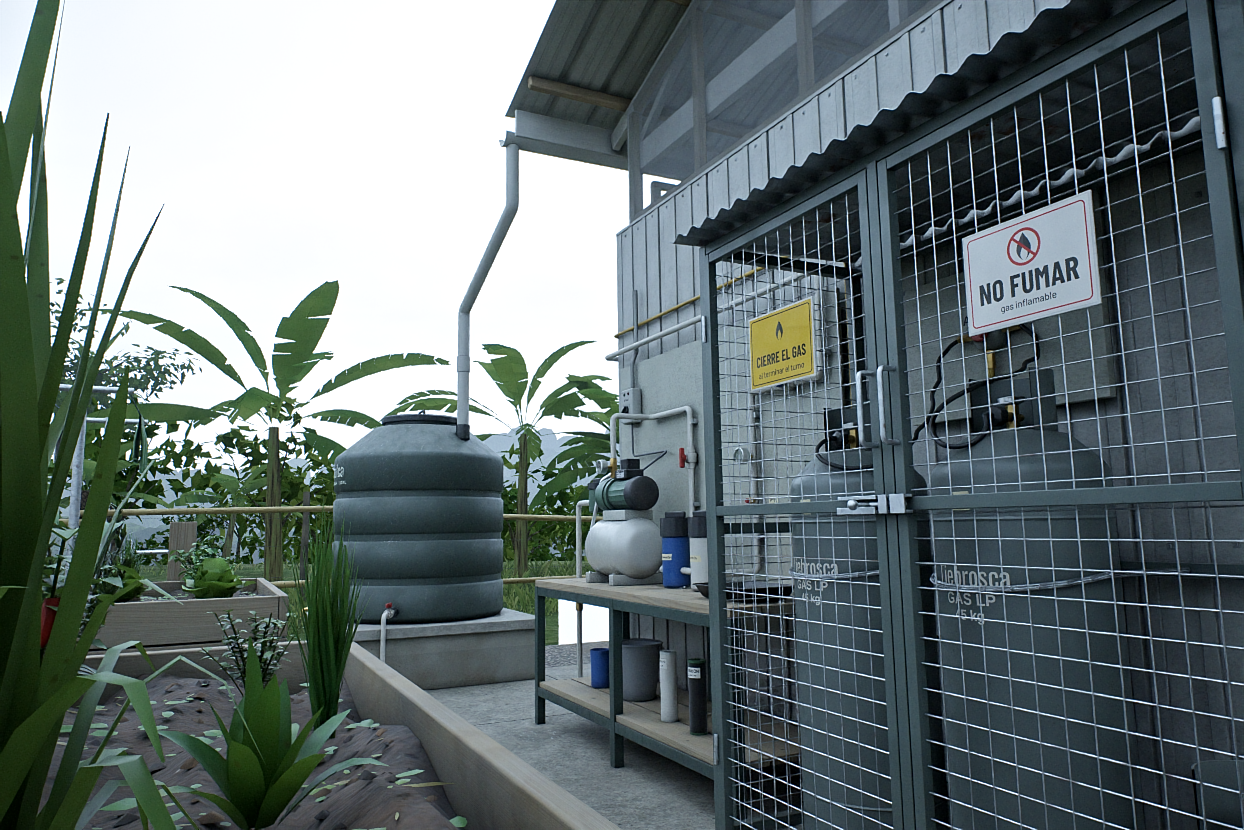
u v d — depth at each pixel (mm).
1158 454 1933
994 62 1594
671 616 2853
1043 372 1847
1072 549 1694
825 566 2201
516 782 581
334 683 844
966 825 1765
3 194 282
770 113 4977
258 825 590
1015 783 1675
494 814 617
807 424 2998
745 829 2351
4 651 289
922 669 1718
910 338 2565
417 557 4911
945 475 1857
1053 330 2133
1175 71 1640
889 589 1789
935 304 2483
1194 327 1876
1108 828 1626
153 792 266
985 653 1738
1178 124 1893
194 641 2143
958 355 2398
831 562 2191
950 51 2541
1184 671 1860
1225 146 1228
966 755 1769
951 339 2424
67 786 313
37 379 325
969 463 1807
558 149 4886
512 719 4005
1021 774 1670
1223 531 1803
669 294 4023
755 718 3110
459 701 4438
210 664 1251
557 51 4327
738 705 2283
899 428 1784
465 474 5107
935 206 2372
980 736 1737
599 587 3462
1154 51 1582
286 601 2251
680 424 3794
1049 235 1492
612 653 3234
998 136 1929
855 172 1961
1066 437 1800
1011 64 1604
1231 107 1238
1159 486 1296
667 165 4662
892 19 2838
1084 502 1404
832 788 2134
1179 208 1917
